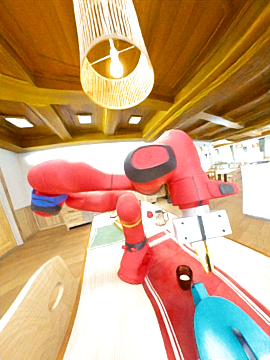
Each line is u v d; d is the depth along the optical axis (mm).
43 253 1538
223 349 105
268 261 321
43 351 286
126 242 456
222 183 163
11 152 2085
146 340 210
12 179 2002
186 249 495
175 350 195
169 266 416
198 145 5450
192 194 159
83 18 295
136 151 186
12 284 1052
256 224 1352
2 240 1654
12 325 249
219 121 3097
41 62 930
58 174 203
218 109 2610
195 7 801
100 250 598
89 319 258
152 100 1767
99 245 650
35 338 277
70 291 430
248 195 1514
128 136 3401
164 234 667
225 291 268
